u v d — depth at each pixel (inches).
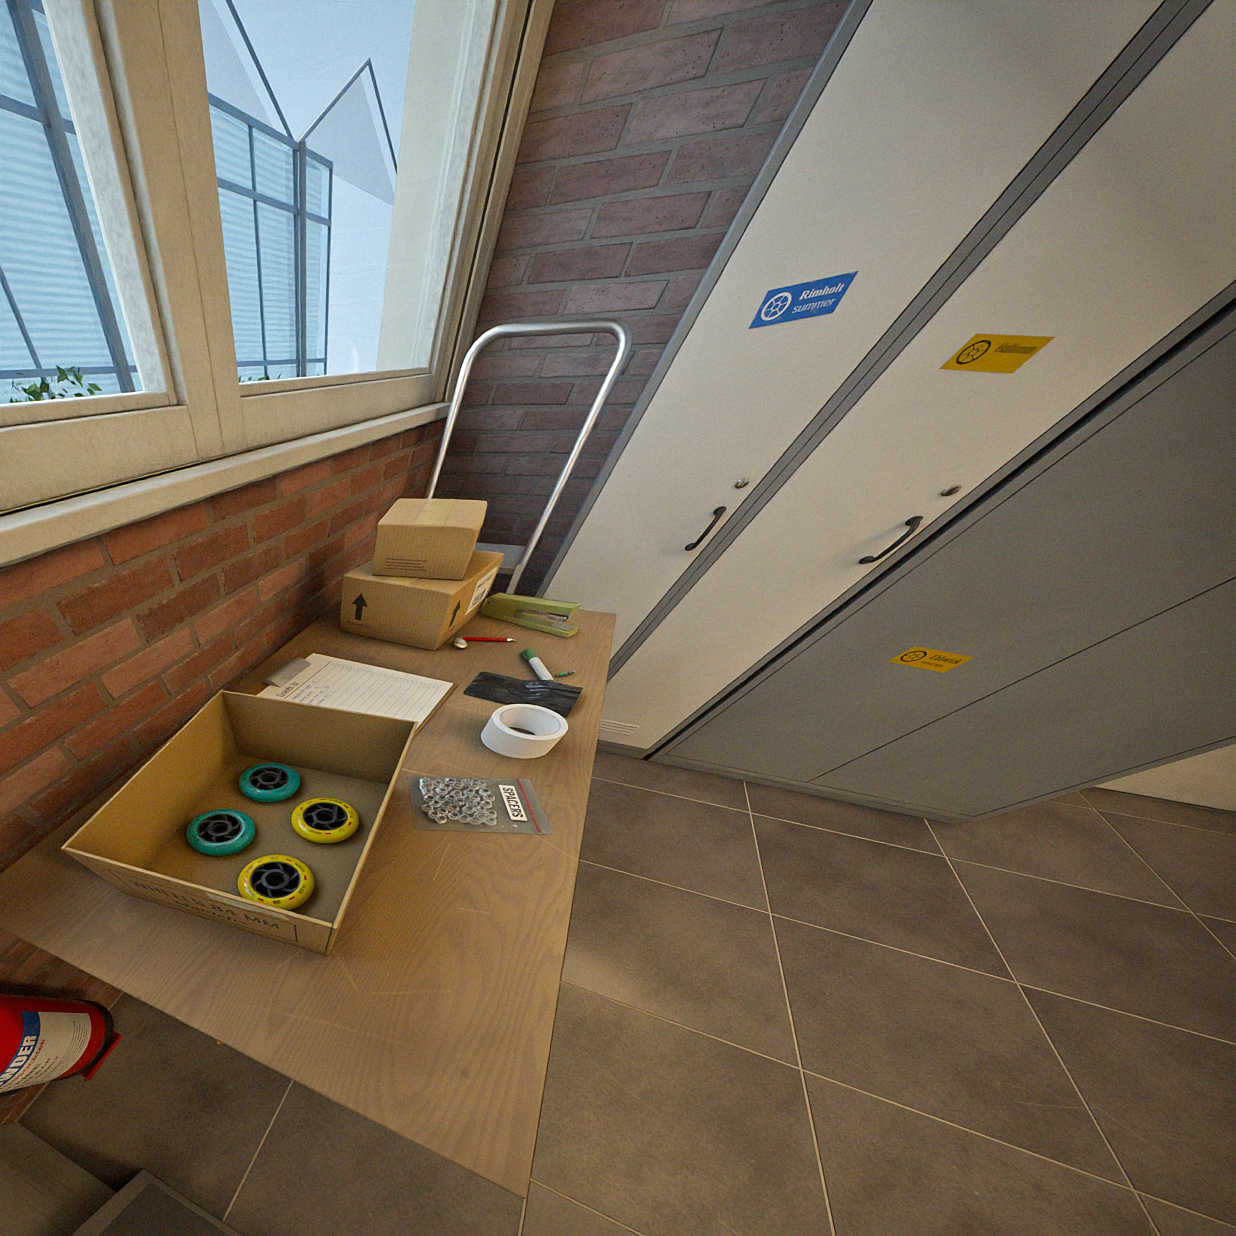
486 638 32.84
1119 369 25.76
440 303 38.87
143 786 16.35
